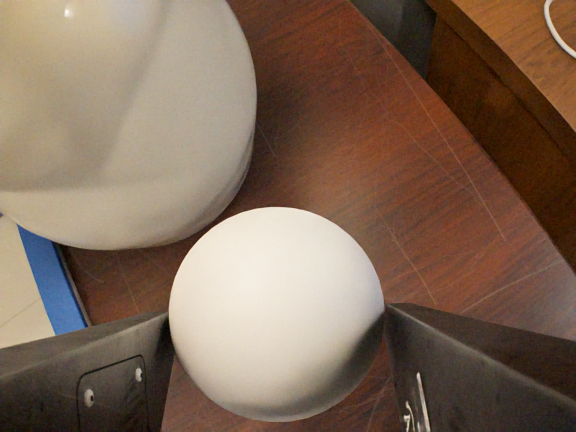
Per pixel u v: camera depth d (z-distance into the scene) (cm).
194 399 20.1
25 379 5.3
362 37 24.4
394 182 21.7
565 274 19.0
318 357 9.9
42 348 6.9
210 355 10.2
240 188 22.8
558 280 19.0
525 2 30.4
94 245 16.8
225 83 15.2
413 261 20.4
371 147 22.4
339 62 24.1
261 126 23.7
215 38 14.3
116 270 22.6
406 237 20.8
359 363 10.7
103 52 10.6
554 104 27.7
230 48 15.4
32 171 11.8
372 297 11.1
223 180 17.9
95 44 10.4
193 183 16.0
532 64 28.8
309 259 10.5
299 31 25.2
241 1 26.6
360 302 10.7
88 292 22.5
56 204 13.5
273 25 25.6
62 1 9.5
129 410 8.8
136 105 12.1
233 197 22.1
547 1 29.7
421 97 22.7
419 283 20.1
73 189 13.0
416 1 52.3
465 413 6.1
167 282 22.0
